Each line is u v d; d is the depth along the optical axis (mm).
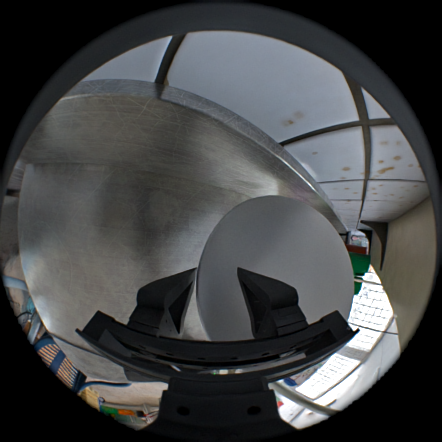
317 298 124
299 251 160
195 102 61
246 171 161
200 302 105
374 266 329
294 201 197
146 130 81
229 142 100
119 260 167
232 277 133
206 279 122
